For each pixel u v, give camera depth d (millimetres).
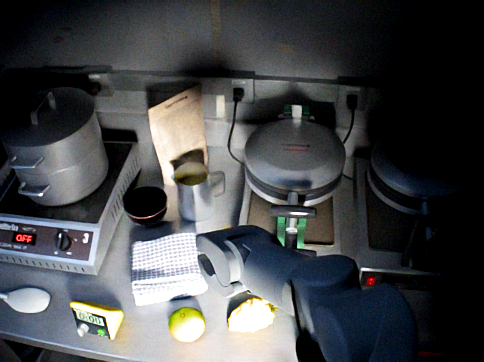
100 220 1119
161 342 976
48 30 1292
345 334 341
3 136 1038
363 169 1252
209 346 968
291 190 987
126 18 1239
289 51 1245
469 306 1013
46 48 1335
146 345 970
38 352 1615
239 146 1463
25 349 1516
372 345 342
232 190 1328
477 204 2467
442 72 1196
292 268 459
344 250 1156
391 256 1029
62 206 1150
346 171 1377
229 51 1270
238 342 974
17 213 1133
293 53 1247
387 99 1269
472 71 1200
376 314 352
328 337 356
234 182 1353
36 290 1058
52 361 1592
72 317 1021
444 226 827
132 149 1323
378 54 1212
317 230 1093
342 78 1262
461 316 995
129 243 1188
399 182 967
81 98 1143
